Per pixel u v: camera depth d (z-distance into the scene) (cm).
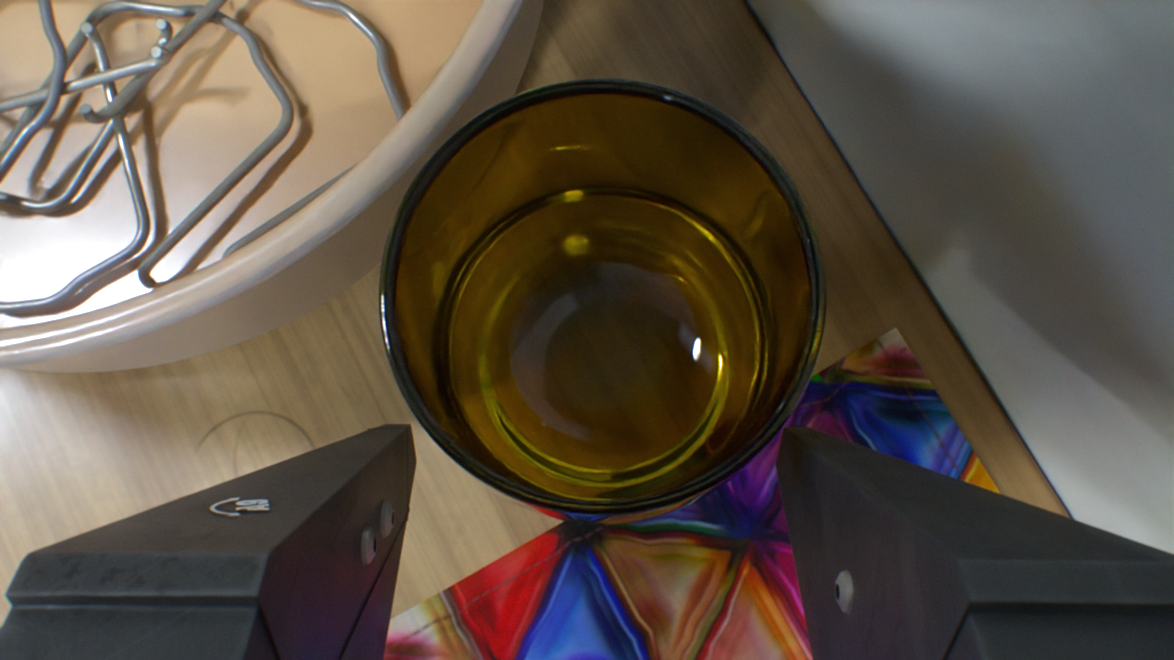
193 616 10.2
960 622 10.4
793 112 26.7
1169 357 17.8
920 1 19.5
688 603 24.3
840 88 24.8
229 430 25.6
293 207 25.2
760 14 27.2
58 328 19.2
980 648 10.0
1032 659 9.9
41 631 10.1
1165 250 16.4
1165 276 16.8
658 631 24.2
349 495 14.2
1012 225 20.5
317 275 22.9
